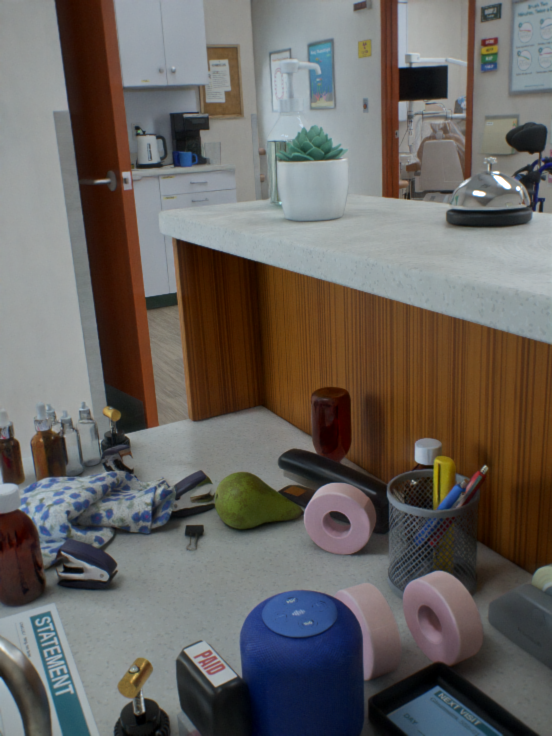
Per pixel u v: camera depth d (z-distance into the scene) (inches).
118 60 94.41
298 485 35.89
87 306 93.70
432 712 21.82
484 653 24.48
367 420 36.80
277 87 319.24
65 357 94.00
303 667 18.82
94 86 97.64
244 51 218.64
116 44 93.83
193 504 34.13
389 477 36.04
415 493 28.84
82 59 98.50
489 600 27.10
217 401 45.26
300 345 41.34
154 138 201.70
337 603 20.64
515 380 27.50
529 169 151.19
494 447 29.17
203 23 198.89
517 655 24.31
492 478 29.60
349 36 269.36
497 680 23.29
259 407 46.59
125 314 105.67
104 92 95.94
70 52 100.66
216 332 44.12
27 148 86.08
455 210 30.62
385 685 23.33
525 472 27.94
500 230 28.69
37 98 85.31
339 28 273.65
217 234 34.61
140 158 201.92
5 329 89.76
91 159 102.99
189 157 197.73
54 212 89.18
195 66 200.63
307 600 20.59
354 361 36.82
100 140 99.72
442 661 23.69
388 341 34.01
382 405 35.40
